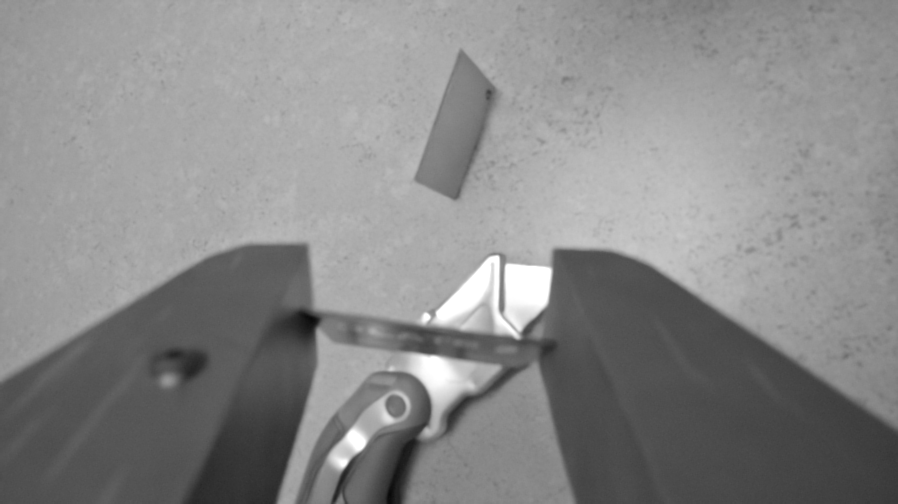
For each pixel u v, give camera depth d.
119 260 0.256
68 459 0.051
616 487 0.061
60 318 0.269
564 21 0.184
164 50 0.256
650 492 0.052
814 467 0.053
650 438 0.055
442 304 0.178
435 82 0.200
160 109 0.254
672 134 0.168
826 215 0.151
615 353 0.068
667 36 0.171
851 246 0.148
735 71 0.163
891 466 0.054
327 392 0.208
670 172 0.167
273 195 0.225
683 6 0.170
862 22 0.151
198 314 0.073
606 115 0.176
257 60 0.234
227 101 0.238
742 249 0.158
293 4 0.229
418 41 0.204
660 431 0.056
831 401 0.062
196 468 0.050
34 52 0.294
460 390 0.173
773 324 0.154
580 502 0.075
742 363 0.067
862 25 0.151
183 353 0.063
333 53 0.219
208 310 0.074
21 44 0.299
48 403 0.058
